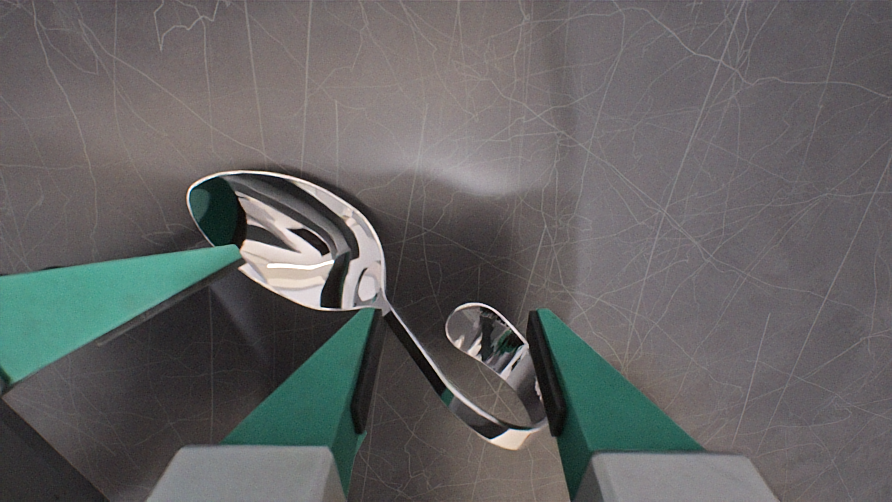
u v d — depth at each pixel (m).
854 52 0.114
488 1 0.104
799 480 0.165
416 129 0.113
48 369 0.128
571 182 0.120
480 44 0.107
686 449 0.064
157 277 0.078
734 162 0.122
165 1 0.100
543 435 0.149
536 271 0.128
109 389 0.132
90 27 0.100
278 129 0.110
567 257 0.128
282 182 0.107
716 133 0.118
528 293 0.131
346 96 0.109
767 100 0.116
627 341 0.139
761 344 0.143
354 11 0.103
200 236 0.118
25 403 0.131
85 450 0.138
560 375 0.081
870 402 0.154
